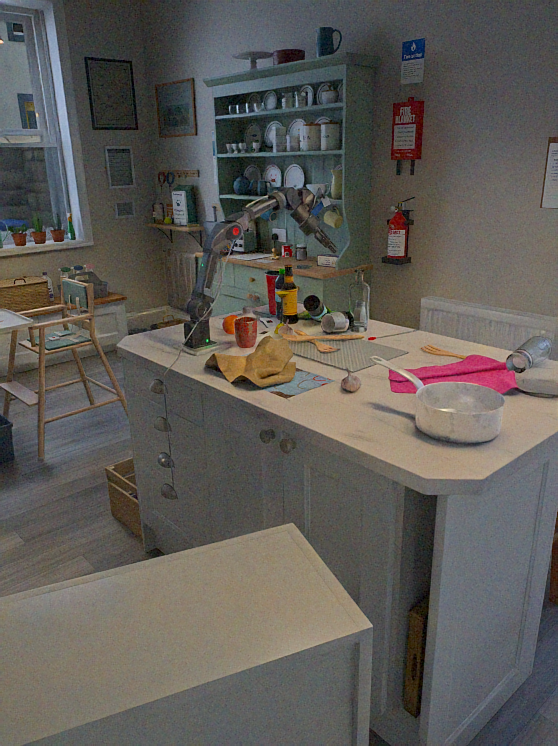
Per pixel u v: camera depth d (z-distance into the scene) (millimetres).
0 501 2912
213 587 1148
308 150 3713
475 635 1527
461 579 1390
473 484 1222
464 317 3286
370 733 1698
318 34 3473
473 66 3040
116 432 3624
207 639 1024
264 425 1651
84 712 893
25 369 4736
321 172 3925
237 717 1013
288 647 1003
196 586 1151
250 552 1247
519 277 3132
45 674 961
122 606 1104
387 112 3482
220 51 4417
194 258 5183
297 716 1068
